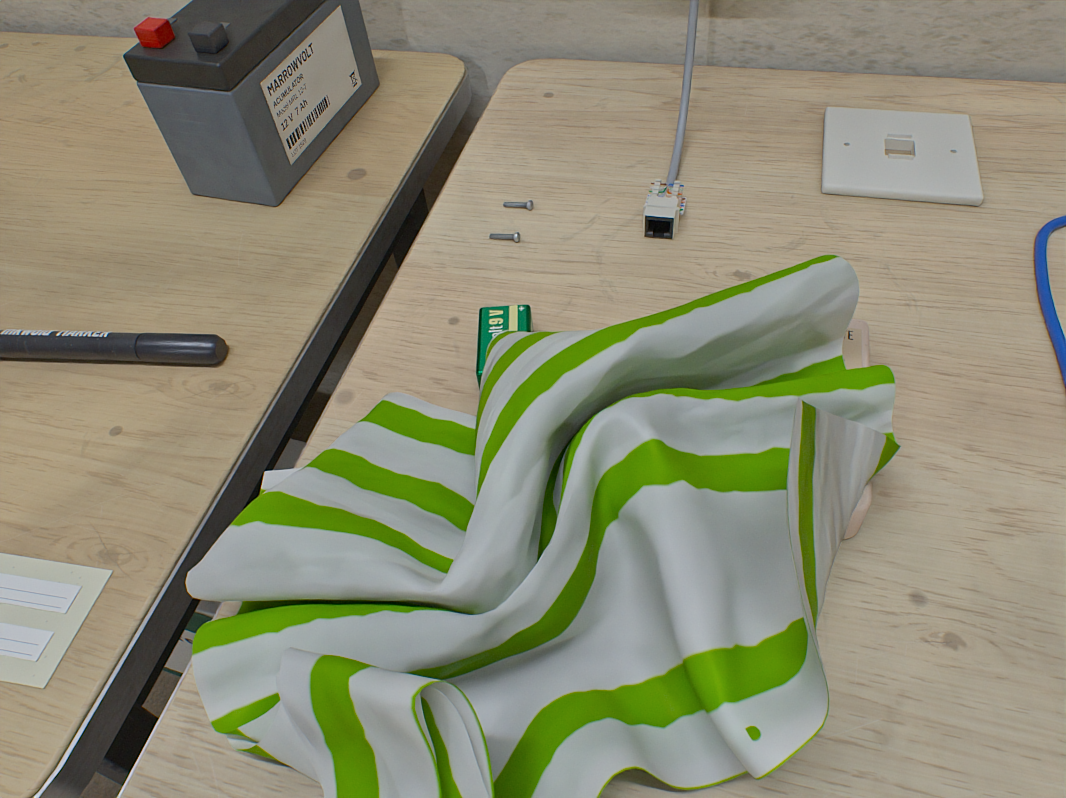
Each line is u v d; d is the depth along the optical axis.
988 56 0.522
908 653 0.285
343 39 0.523
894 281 0.408
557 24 0.577
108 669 0.305
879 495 0.327
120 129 0.568
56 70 0.636
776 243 0.434
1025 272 0.404
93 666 0.306
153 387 0.400
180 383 0.400
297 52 0.479
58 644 0.312
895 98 0.516
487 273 0.436
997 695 0.273
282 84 0.472
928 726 0.269
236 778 0.275
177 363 0.409
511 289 0.426
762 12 0.536
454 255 0.448
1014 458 0.334
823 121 0.506
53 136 0.569
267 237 0.473
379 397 0.384
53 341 0.407
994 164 0.464
